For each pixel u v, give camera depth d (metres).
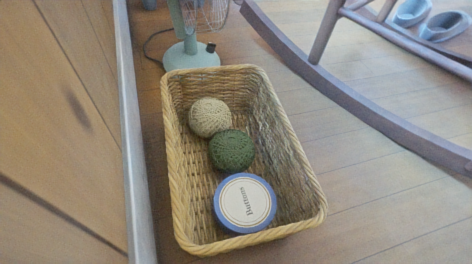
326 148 0.541
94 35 0.324
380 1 1.052
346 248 0.415
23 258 0.109
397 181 0.506
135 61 0.658
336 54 0.772
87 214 0.182
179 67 0.613
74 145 0.185
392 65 0.764
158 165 0.477
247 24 0.831
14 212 0.109
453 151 0.487
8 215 0.105
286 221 0.428
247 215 0.377
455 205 0.486
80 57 0.245
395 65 0.766
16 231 0.108
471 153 0.481
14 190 0.112
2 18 0.132
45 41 0.175
